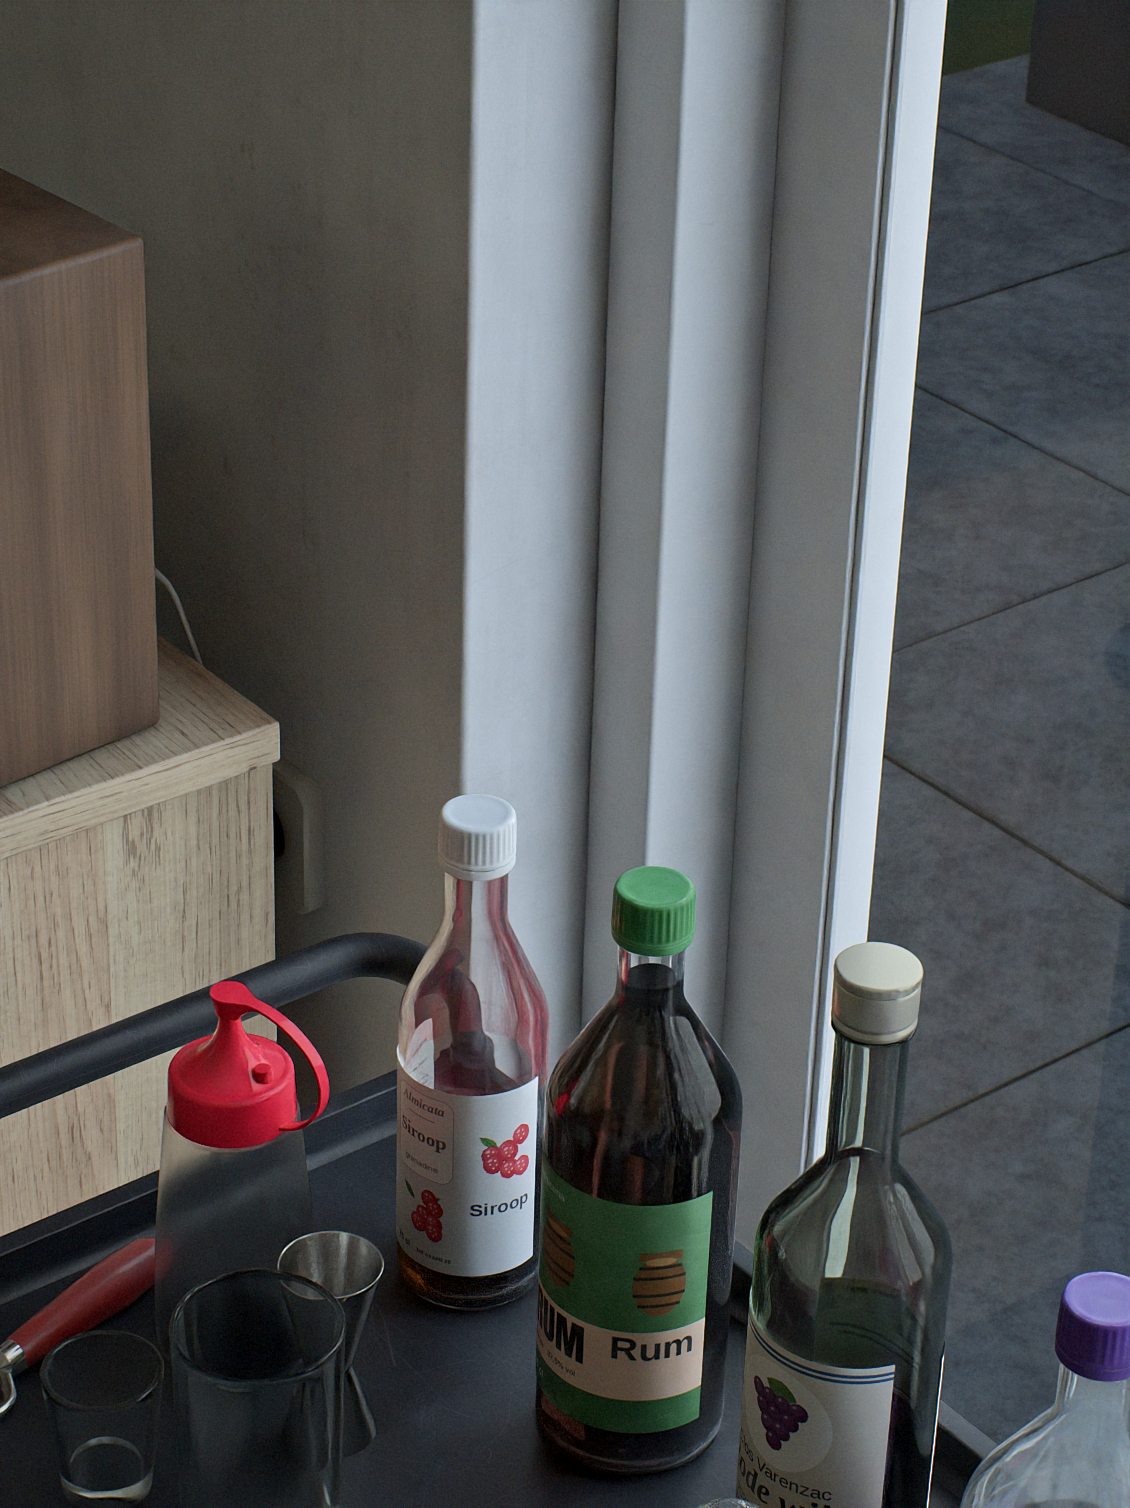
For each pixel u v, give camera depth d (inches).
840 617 69.07
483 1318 61.97
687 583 69.93
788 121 65.90
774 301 67.79
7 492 66.75
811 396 67.76
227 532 75.91
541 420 68.46
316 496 72.54
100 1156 74.87
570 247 67.04
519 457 68.51
